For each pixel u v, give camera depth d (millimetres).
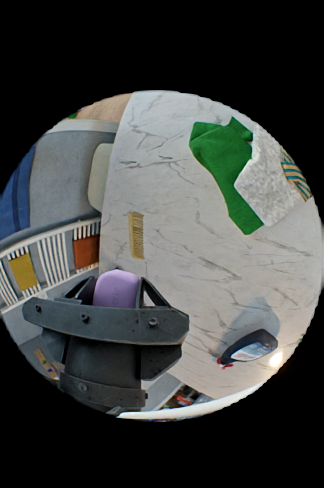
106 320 76
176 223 400
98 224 1115
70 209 923
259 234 278
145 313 81
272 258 272
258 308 324
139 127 346
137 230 498
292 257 238
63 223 938
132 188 450
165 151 338
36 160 505
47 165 593
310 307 211
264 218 252
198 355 530
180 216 386
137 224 480
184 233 396
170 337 70
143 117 322
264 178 214
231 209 278
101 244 672
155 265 502
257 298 320
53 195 756
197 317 465
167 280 491
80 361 68
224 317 400
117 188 490
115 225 562
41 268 953
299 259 226
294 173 161
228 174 256
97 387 55
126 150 409
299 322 239
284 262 254
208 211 335
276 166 189
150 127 328
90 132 651
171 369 717
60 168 680
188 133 281
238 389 449
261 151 186
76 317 76
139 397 63
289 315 264
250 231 279
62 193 802
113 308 82
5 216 462
